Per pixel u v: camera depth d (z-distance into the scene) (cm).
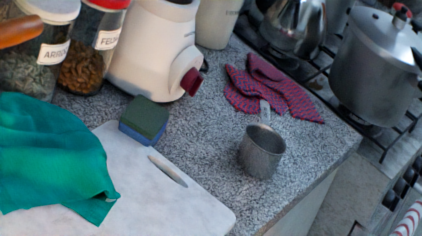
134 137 136.7
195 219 128.1
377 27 180.3
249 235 133.0
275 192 145.3
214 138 149.9
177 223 125.5
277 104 168.6
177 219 126.2
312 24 192.1
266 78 174.7
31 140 122.2
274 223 142.8
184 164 140.0
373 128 194.3
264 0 193.9
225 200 137.3
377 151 187.0
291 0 184.6
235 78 166.3
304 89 194.3
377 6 243.9
